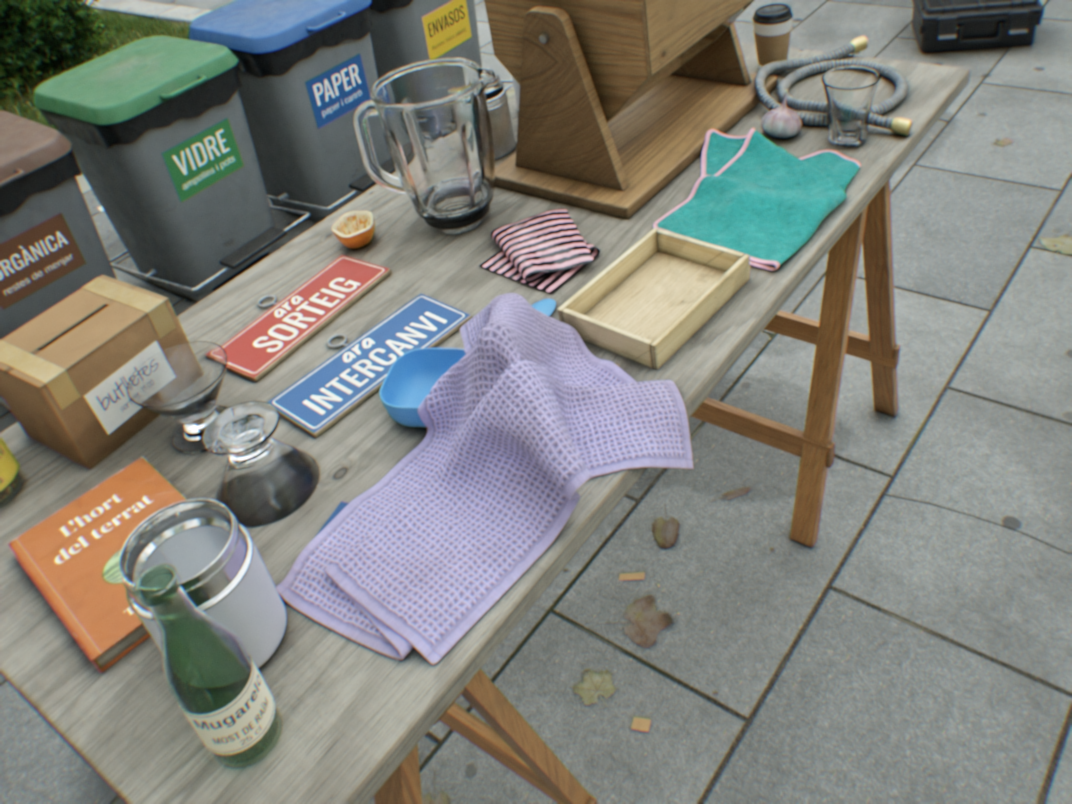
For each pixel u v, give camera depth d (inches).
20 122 92.54
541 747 42.33
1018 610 62.57
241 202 107.89
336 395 42.86
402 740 29.37
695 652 63.64
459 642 31.75
